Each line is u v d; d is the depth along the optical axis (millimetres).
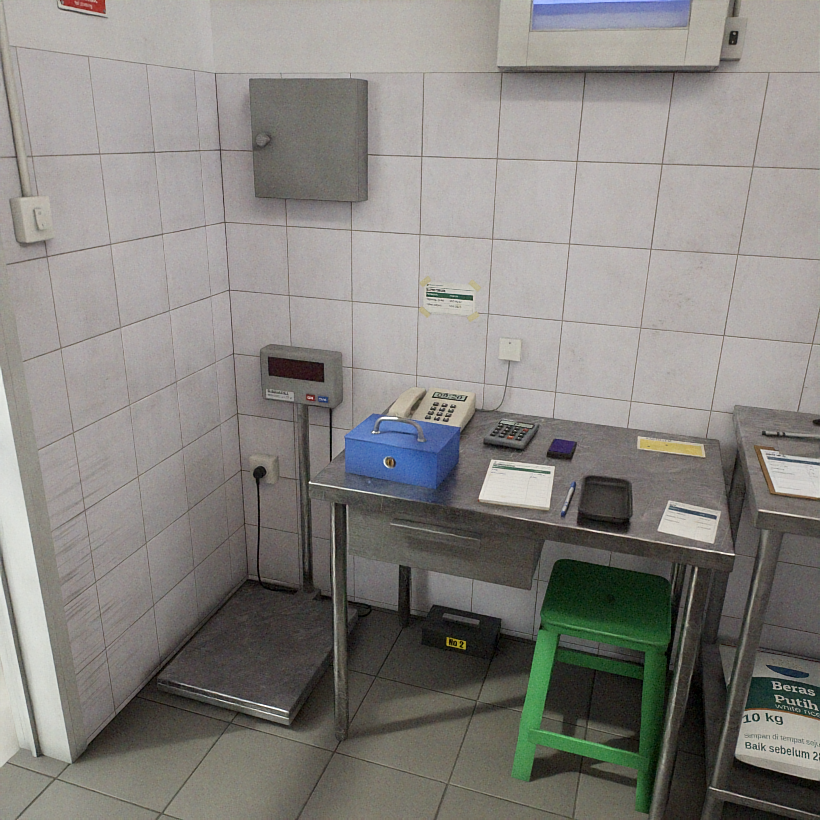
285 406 2353
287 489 2457
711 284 1845
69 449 1719
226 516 2438
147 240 1886
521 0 1662
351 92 1882
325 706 2063
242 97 2064
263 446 2430
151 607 2109
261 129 1988
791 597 2043
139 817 1721
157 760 1876
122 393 1870
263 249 2197
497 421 2033
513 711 2059
